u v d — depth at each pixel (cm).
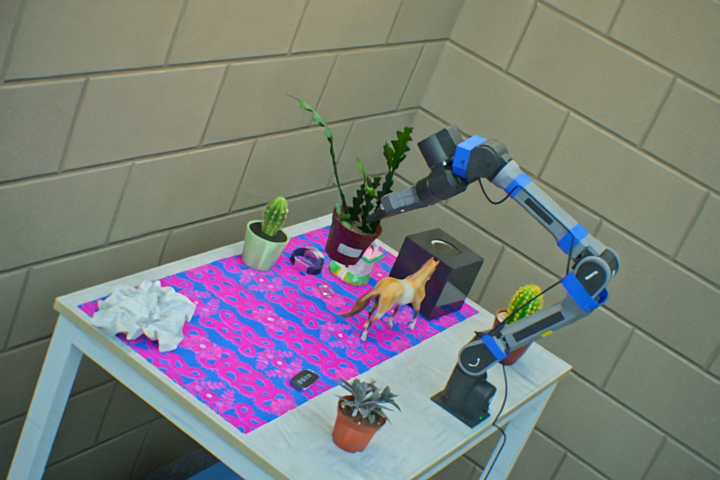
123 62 230.9
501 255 338.7
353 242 240.5
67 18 212.5
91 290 229.2
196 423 212.1
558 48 319.6
